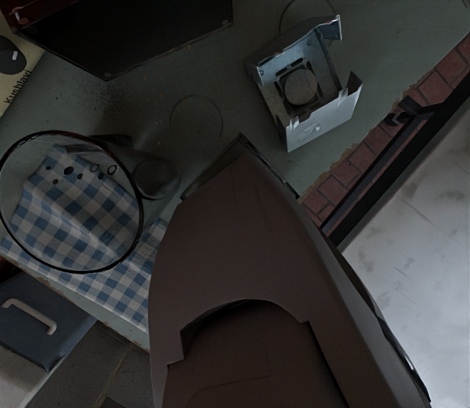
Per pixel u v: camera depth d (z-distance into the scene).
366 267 0.280
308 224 0.074
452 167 0.245
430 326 0.301
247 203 0.082
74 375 1.061
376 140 1.054
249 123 0.244
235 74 0.231
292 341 0.056
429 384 0.329
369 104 0.236
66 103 0.243
